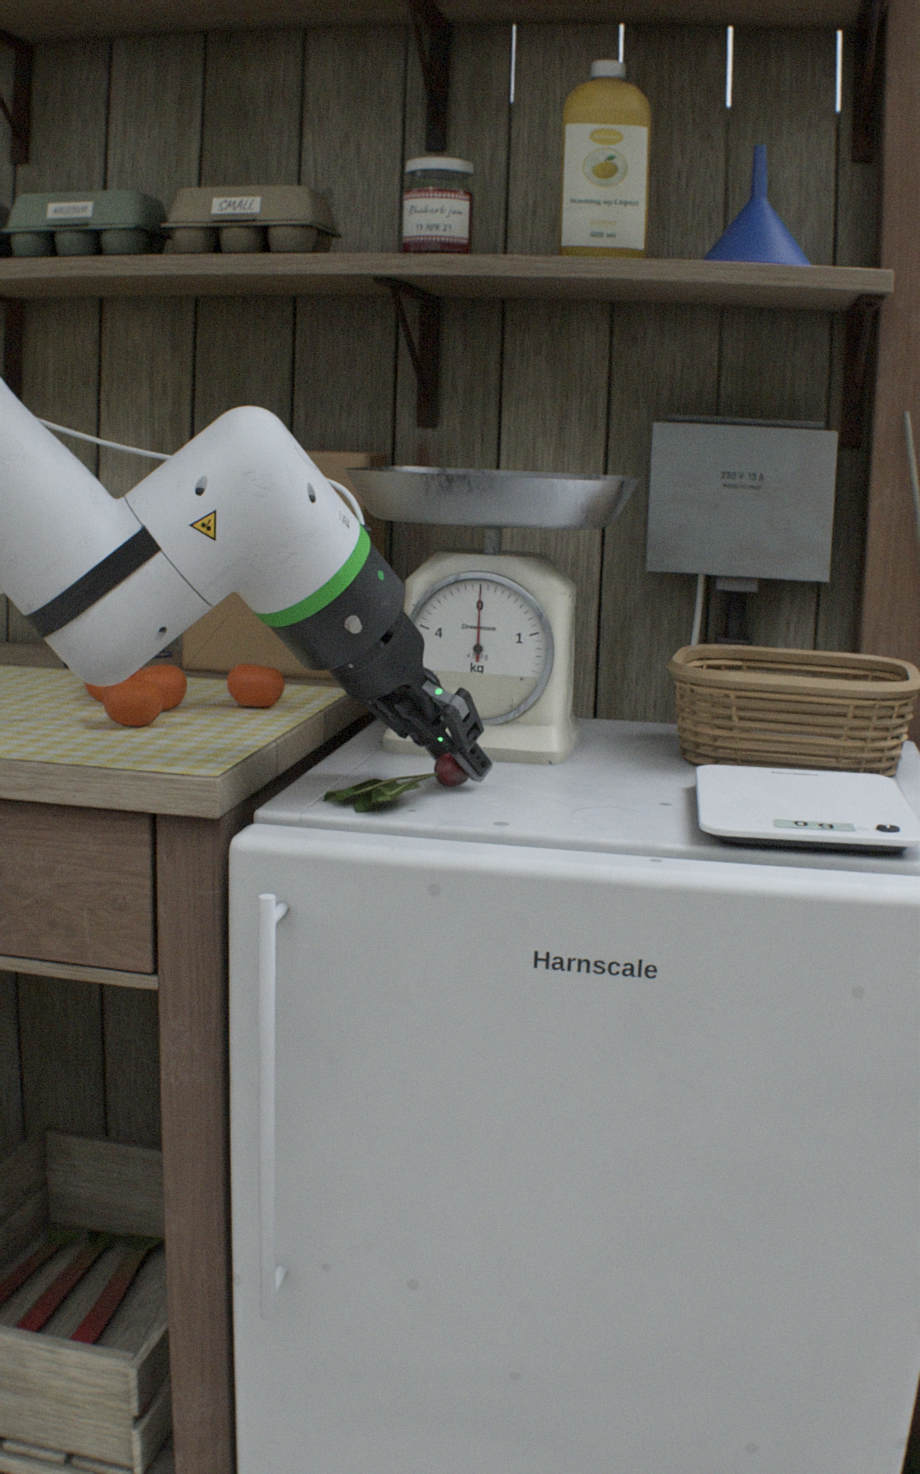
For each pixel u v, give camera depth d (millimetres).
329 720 1456
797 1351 1104
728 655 1516
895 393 1506
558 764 1385
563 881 1080
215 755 1228
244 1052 1149
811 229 1566
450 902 1098
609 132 1420
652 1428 1138
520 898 1088
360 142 1643
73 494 1064
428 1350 1163
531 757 1381
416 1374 1169
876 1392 1098
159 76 1673
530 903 1087
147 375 1733
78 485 1070
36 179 1720
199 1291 1248
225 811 1170
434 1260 1148
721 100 1562
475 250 1639
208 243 1484
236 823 1204
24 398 1765
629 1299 1123
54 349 1749
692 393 1620
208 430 1097
